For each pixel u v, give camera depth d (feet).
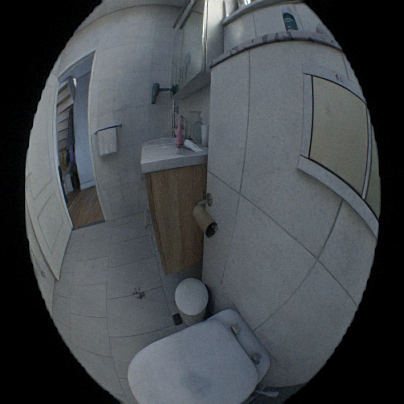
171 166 1.304
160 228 1.510
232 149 1.034
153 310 2.098
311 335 0.242
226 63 0.824
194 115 2.943
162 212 1.450
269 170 0.719
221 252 1.478
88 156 6.288
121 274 2.619
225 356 0.674
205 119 2.491
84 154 5.952
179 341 0.817
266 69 0.518
